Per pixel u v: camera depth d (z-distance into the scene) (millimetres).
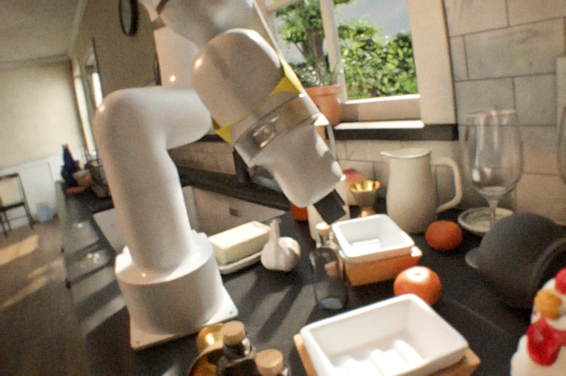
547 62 415
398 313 289
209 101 270
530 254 266
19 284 2641
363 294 396
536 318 226
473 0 472
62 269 2882
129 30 1806
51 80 4868
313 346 257
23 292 2477
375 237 493
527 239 273
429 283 336
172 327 359
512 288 276
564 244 262
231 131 273
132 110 333
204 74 263
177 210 376
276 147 258
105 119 326
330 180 264
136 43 1889
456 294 355
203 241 445
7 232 4520
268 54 263
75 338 1806
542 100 435
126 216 353
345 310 371
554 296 176
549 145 442
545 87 427
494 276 291
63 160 1688
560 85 405
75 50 4330
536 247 265
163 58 438
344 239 473
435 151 610
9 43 3640
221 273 508
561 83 404
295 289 434
